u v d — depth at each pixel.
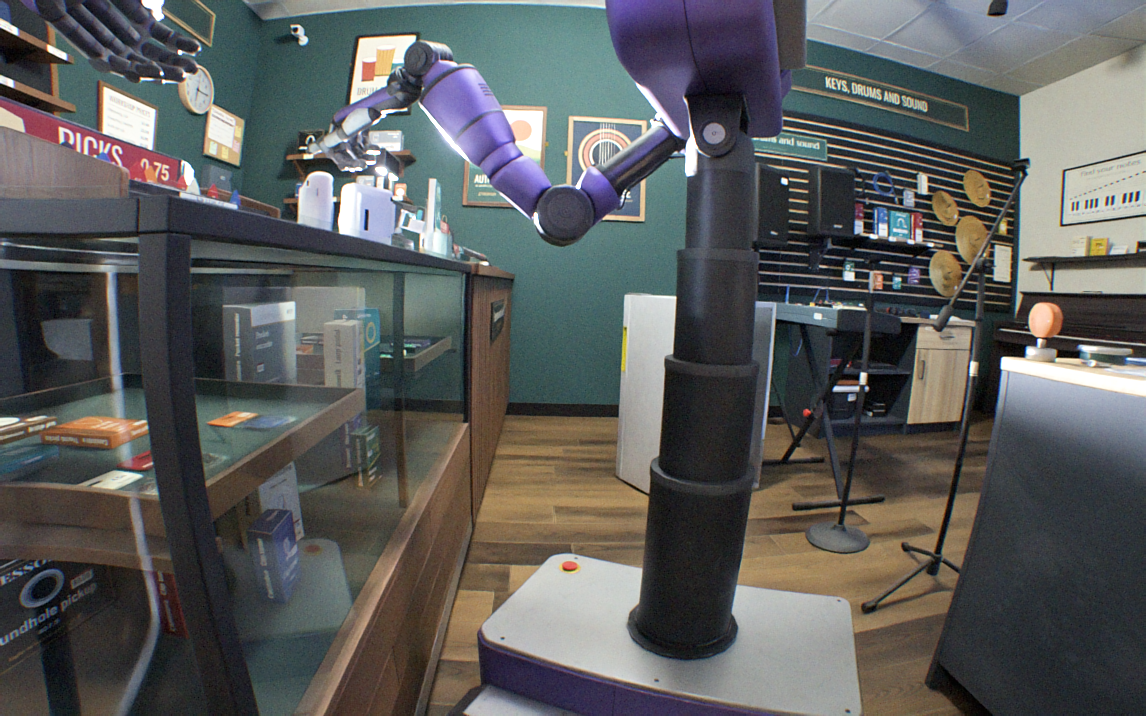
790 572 1.519
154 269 0.235
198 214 0.260
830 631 0.810
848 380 3.148
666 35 0.576
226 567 0.619
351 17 3.108
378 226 0.963
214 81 2.644
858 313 1.880
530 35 3.223
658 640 0.799
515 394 3.494
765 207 2.864
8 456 0.350
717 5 0.530
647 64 0.625
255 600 0.559
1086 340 2.690
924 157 3.484
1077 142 3.041
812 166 3.435
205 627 0.260
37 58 1.526
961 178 3.525
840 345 3.549
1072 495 0.662
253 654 0.458
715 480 0.759
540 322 3.451
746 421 0.765
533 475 2.393
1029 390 0.770
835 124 3.410
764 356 2.147
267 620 0.524
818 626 0.831
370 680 0.546
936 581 1.350
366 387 1.538
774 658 0.752
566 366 3.496
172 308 0.242
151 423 0.244
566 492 2.205
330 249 0.481
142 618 0.476
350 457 1.071
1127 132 2.729
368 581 0.661
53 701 0.366
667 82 0.678
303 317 1.500
